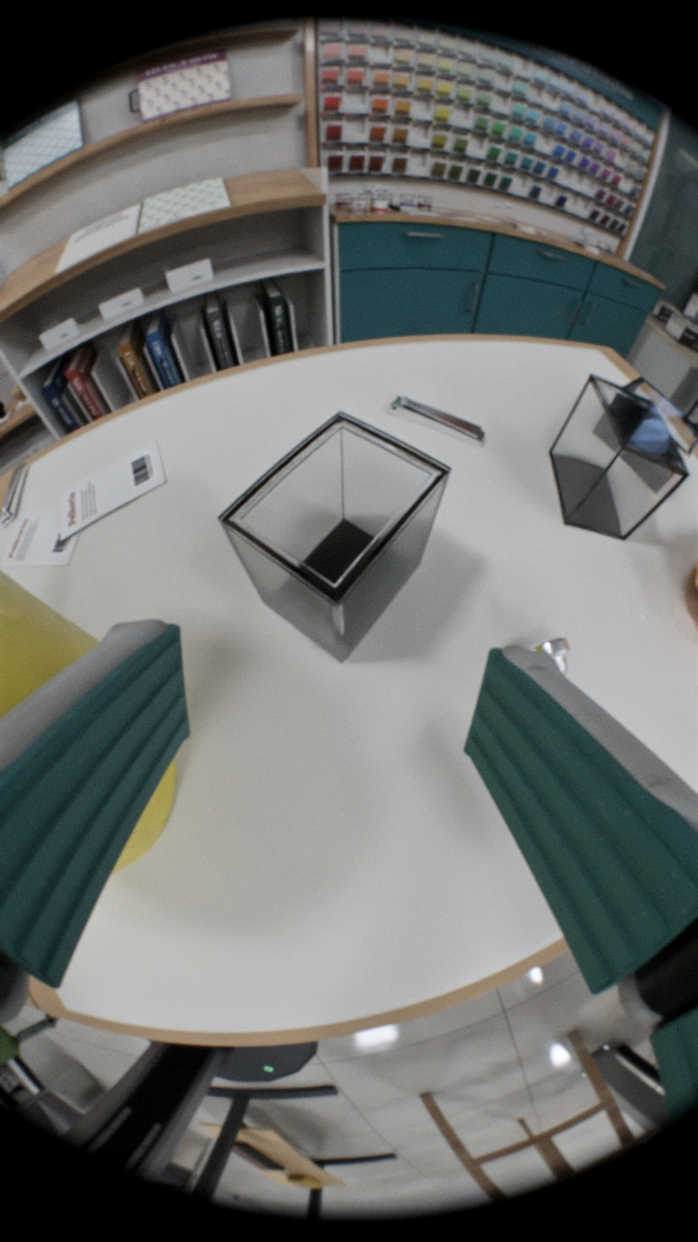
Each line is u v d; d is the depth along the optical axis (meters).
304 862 0.170
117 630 0.054
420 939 0.153
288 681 0.206
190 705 0.200
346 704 0.202
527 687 0.054
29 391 0.851
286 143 0.521
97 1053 0.423
